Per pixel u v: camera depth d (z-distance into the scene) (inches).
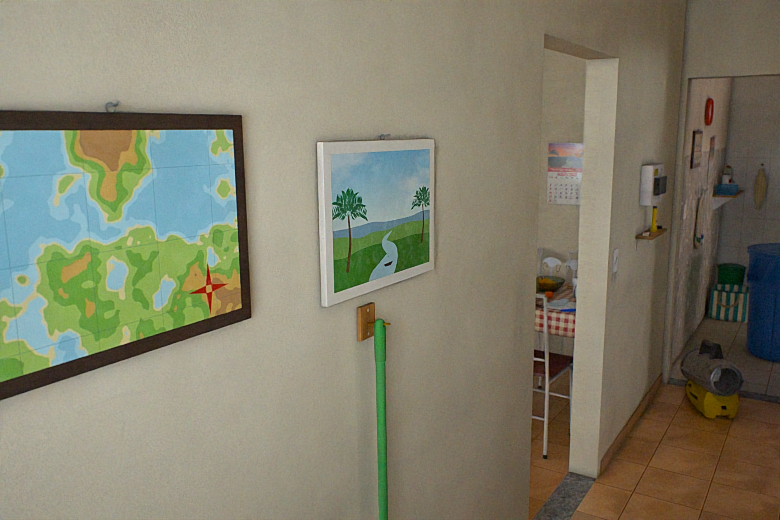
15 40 33.48
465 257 78.65
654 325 178.46
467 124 75.93
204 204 43.71
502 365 91.35
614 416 149.48
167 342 42.22
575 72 192.93
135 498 42.19
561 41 101.52
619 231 138.05
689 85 180.37
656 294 176.86
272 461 52.93
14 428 35.26
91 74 37.06
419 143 65.97
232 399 48.58
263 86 48.29
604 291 134.01
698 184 218.78
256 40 47.30
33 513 36.58
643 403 173.87
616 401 149.76
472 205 78.94
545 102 198.93
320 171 53.93
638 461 148.30
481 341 84.73
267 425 52.04
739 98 263.55
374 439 65.42
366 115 59.30
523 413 100.04
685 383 193.38
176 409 44.30
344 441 61.11
